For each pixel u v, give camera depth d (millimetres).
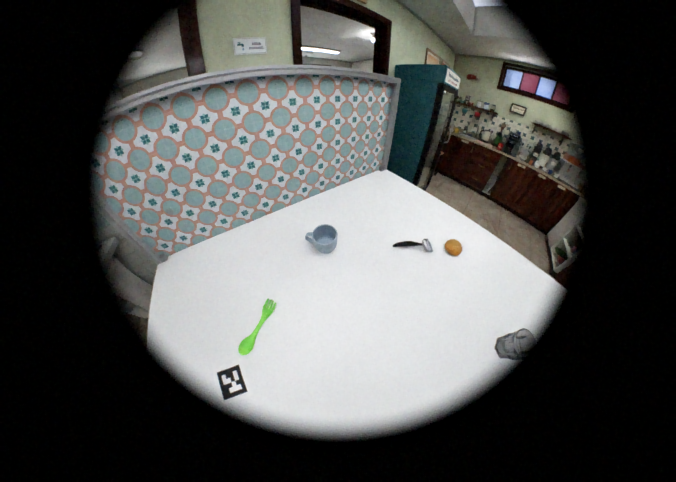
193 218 437
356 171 867
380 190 804
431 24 1133
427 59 1495
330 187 807
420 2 786
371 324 314
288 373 212
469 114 2173
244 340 253
